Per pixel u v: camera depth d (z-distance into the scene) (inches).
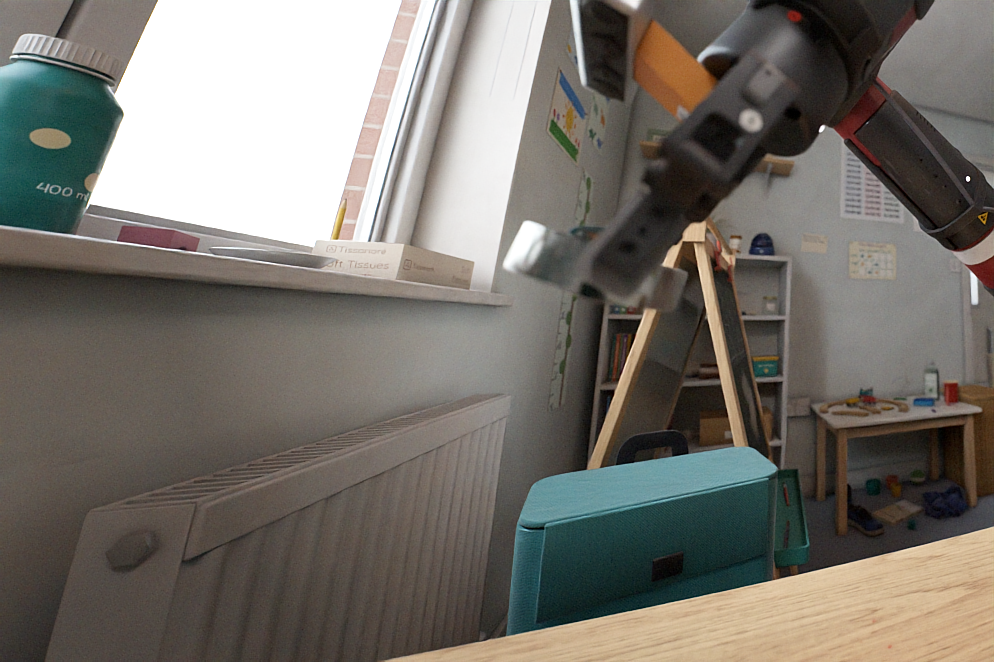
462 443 25.60
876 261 95.49
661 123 82.73
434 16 34.62
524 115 38.29
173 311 13.38
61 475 10.85
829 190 94.53
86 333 11.28
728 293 44.02
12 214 10.71
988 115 114.30
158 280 12.93
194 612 11.39
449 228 34.35
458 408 25.60
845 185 96.30
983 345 206.58
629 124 79.94
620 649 10.39
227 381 15.19
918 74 94.91
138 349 12.50
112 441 11.94
